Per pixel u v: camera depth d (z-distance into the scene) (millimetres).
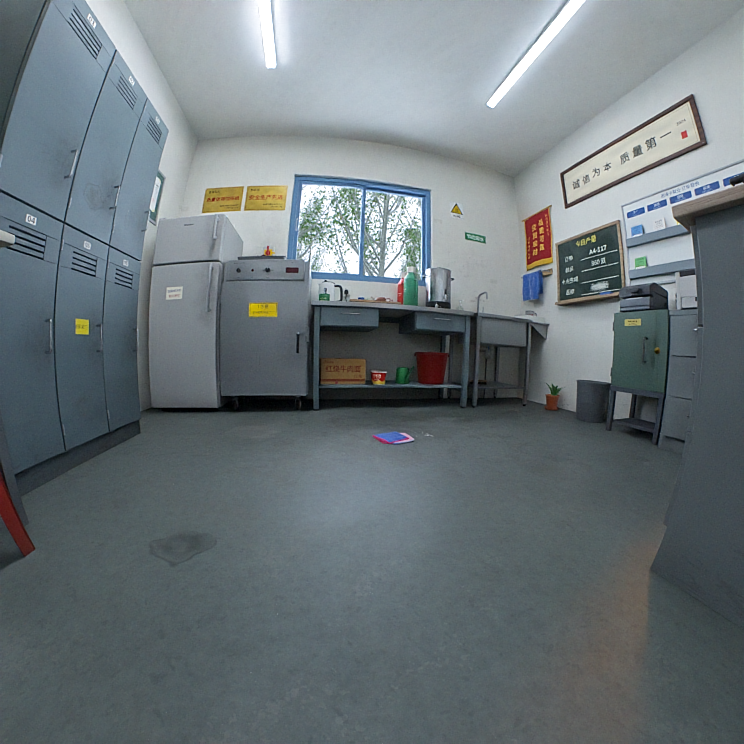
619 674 216
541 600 399
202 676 236
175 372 1735
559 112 1550
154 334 1661
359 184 2438
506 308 2911
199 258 1663
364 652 322
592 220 1834
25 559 290
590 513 668
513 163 2462
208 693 214
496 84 1424
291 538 601
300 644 326
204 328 1746
